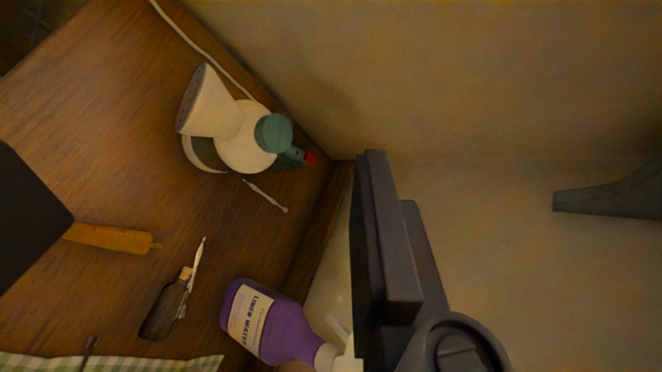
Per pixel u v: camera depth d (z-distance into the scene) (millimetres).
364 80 445
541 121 389
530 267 388
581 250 367
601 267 348
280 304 412
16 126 299
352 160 662
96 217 352
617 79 306
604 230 364
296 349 370
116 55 360
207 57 445
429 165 570
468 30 315
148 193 394
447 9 303
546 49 303
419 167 582
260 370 513
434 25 324
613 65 295
